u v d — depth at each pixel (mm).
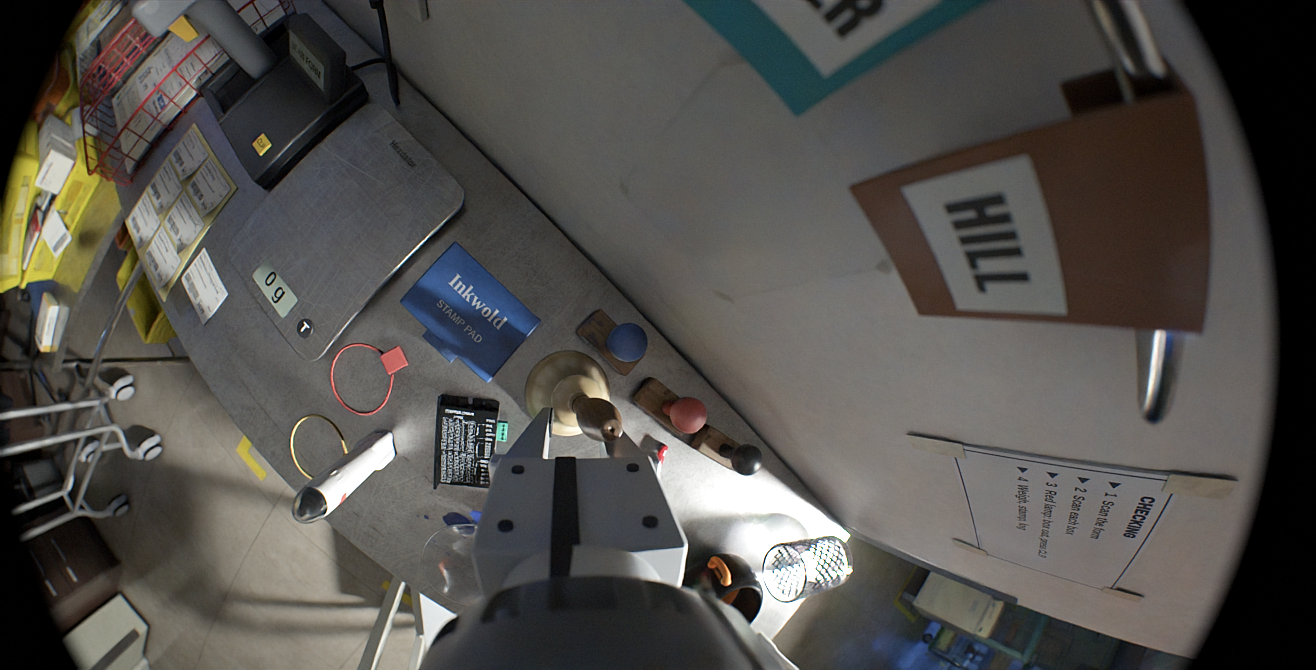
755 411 372
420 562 280
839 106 90
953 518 215
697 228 201
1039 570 144
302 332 235
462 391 305
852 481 323
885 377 174
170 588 504
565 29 132
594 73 148
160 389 630
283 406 240
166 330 455
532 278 329
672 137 155
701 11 60
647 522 122
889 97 75
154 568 478
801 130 107
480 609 64
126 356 538
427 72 251
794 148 116
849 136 96
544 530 116
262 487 813
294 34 171
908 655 2365
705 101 125
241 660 607
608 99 159
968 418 139
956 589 1741
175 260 182
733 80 109
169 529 574
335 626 855
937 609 1748
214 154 195
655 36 111
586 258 348
